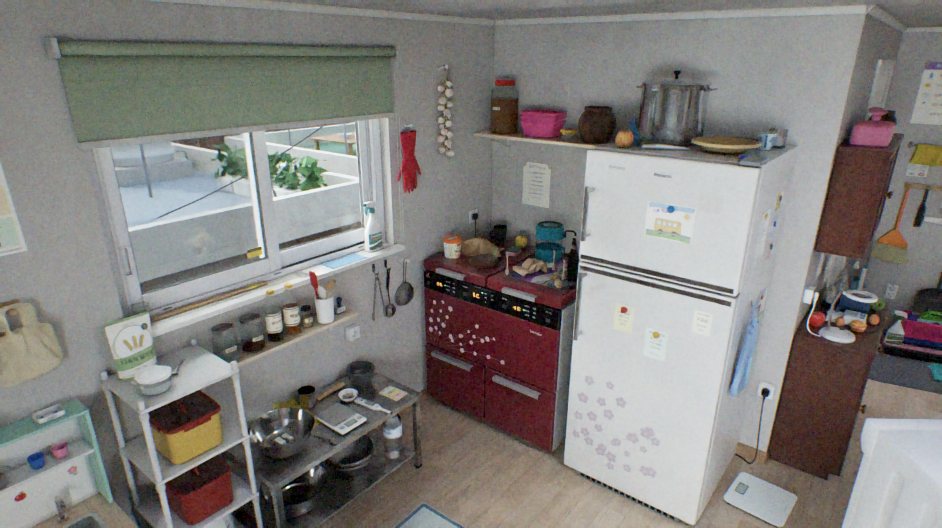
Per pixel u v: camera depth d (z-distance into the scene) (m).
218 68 2.194
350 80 2.687
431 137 3.236
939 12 2.729
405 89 2.999
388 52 2.780
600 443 2.873
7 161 1.763
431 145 3.251
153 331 2.180
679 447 2.597
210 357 2.261
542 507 2.829
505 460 3.157
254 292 2.540
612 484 2.897
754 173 2.088
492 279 3.051
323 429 2.661
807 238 2.712
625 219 2.454
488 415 3.357
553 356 2.932
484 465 3.117
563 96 3.293
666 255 2.384
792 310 2.842
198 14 2.107
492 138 3.684
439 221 3.456
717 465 2.795
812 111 2.559
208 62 2.161
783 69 2.584
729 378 2.529
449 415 3.549
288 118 2.475
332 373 3.041
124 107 1.967
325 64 2.565
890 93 4.192
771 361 2.974
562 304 2.839
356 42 2.688
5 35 1.693
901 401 3.718
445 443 3.292
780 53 2.574
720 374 2.383
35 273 1.886
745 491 2.904
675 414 2.563
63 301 1.969
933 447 1.911
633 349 2.606
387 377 3.094
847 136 2.819
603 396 2.781
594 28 3.071
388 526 2.710
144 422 1.938
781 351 2.929
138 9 1.950
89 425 2.011
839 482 3.006
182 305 2.371
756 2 2.286
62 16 1.790
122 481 2.274
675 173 2.267
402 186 3.141
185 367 2.188
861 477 2.097
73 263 1.967
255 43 2.302
